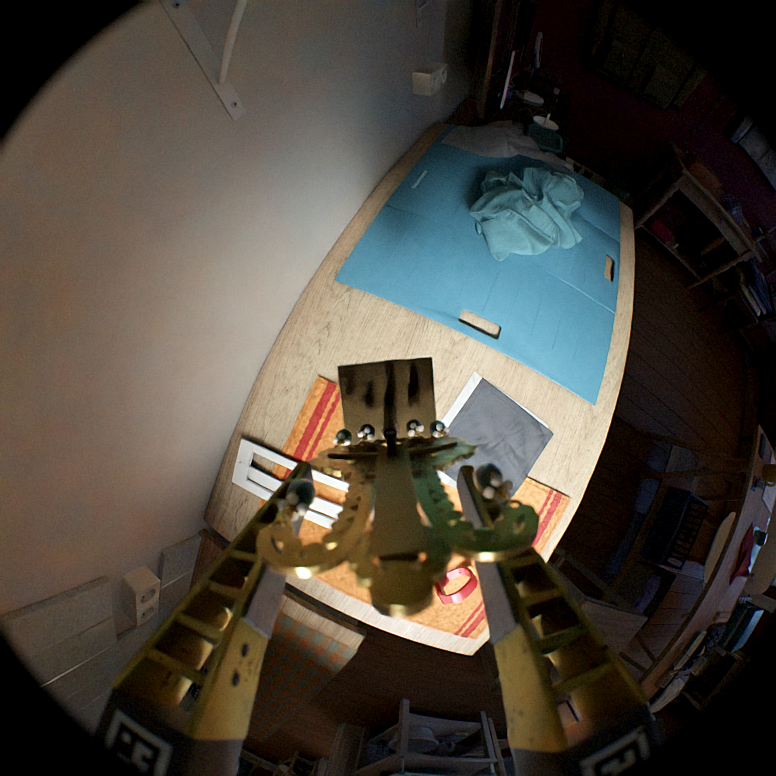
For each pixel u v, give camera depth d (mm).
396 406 165
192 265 238
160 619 316
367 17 131
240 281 329
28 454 90
